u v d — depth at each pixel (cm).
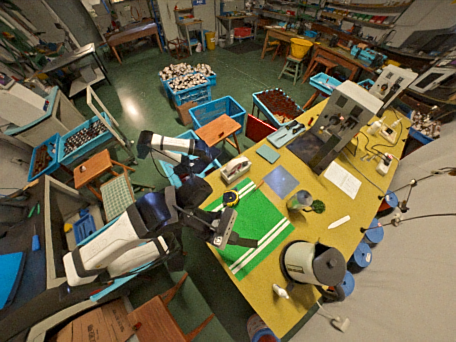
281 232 61.1
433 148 103.6
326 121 76.9
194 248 125.3
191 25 287.4
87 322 60.8
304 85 261.6
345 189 70.4
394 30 235.9
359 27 275.7
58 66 193.2
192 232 132.4
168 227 26.5
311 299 47.1
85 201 131.1
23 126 104.0
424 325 48.4
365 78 302.2
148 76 293.8
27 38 308.2
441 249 60.9
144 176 163.8
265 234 61.0
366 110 55.7
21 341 42.9
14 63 224.4
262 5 416.4
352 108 60.9
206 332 91.2
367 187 70.4
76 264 19.7
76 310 56.9
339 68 319.4
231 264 55.3
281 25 272.3
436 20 216.4
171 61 331.3
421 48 224.2
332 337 65.5
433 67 124.9
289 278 50.2
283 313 45.4
